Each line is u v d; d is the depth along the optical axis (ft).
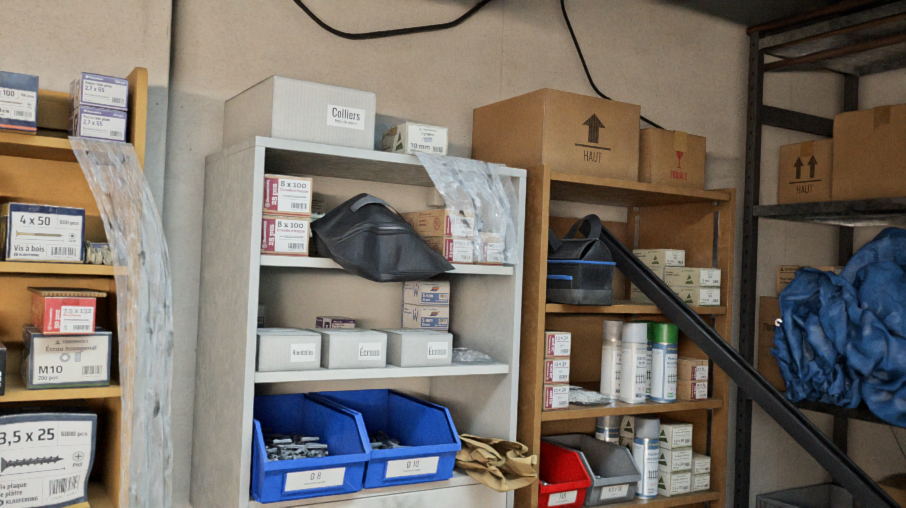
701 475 6.849
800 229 9.467
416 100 6.789
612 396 6.674
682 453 6.691
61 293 4.423
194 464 5.745
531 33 7.411
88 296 4.501
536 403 5.828
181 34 5.788
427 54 6.842
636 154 6.536
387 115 6.648
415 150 5.604
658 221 7.620
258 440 4.786
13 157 4.997
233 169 5.215
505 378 5.884
